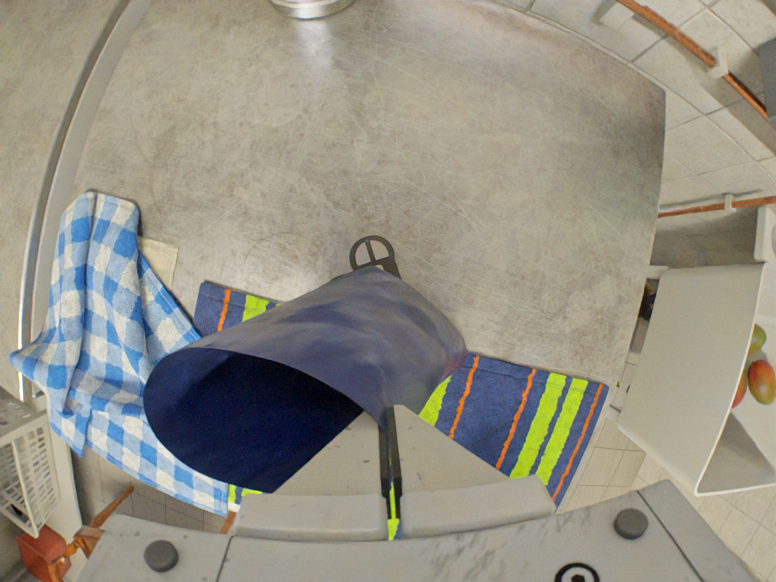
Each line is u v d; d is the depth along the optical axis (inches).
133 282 10.11
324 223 11.21
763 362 26.88
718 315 21.89
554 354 12.12
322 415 8.01
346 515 2.37
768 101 7.35
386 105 11.01
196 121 10.55
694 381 22.94
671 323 27.84
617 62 11.39
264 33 10.42
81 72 9.86
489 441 12.05
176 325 10.87
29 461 32.26
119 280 9.81
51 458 38.45
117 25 10.43
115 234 10.03
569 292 11.98
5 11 8.32
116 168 10.41
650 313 42.14
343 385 3.79
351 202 11.22
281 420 7.34
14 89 9.24
